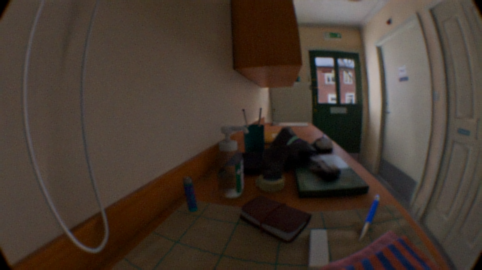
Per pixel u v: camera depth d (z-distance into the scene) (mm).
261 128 559
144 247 152
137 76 208
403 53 1058
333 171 302
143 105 227
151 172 243
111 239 130
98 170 145
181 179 304
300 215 193
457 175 376
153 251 149
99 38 127
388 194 215
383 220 157
